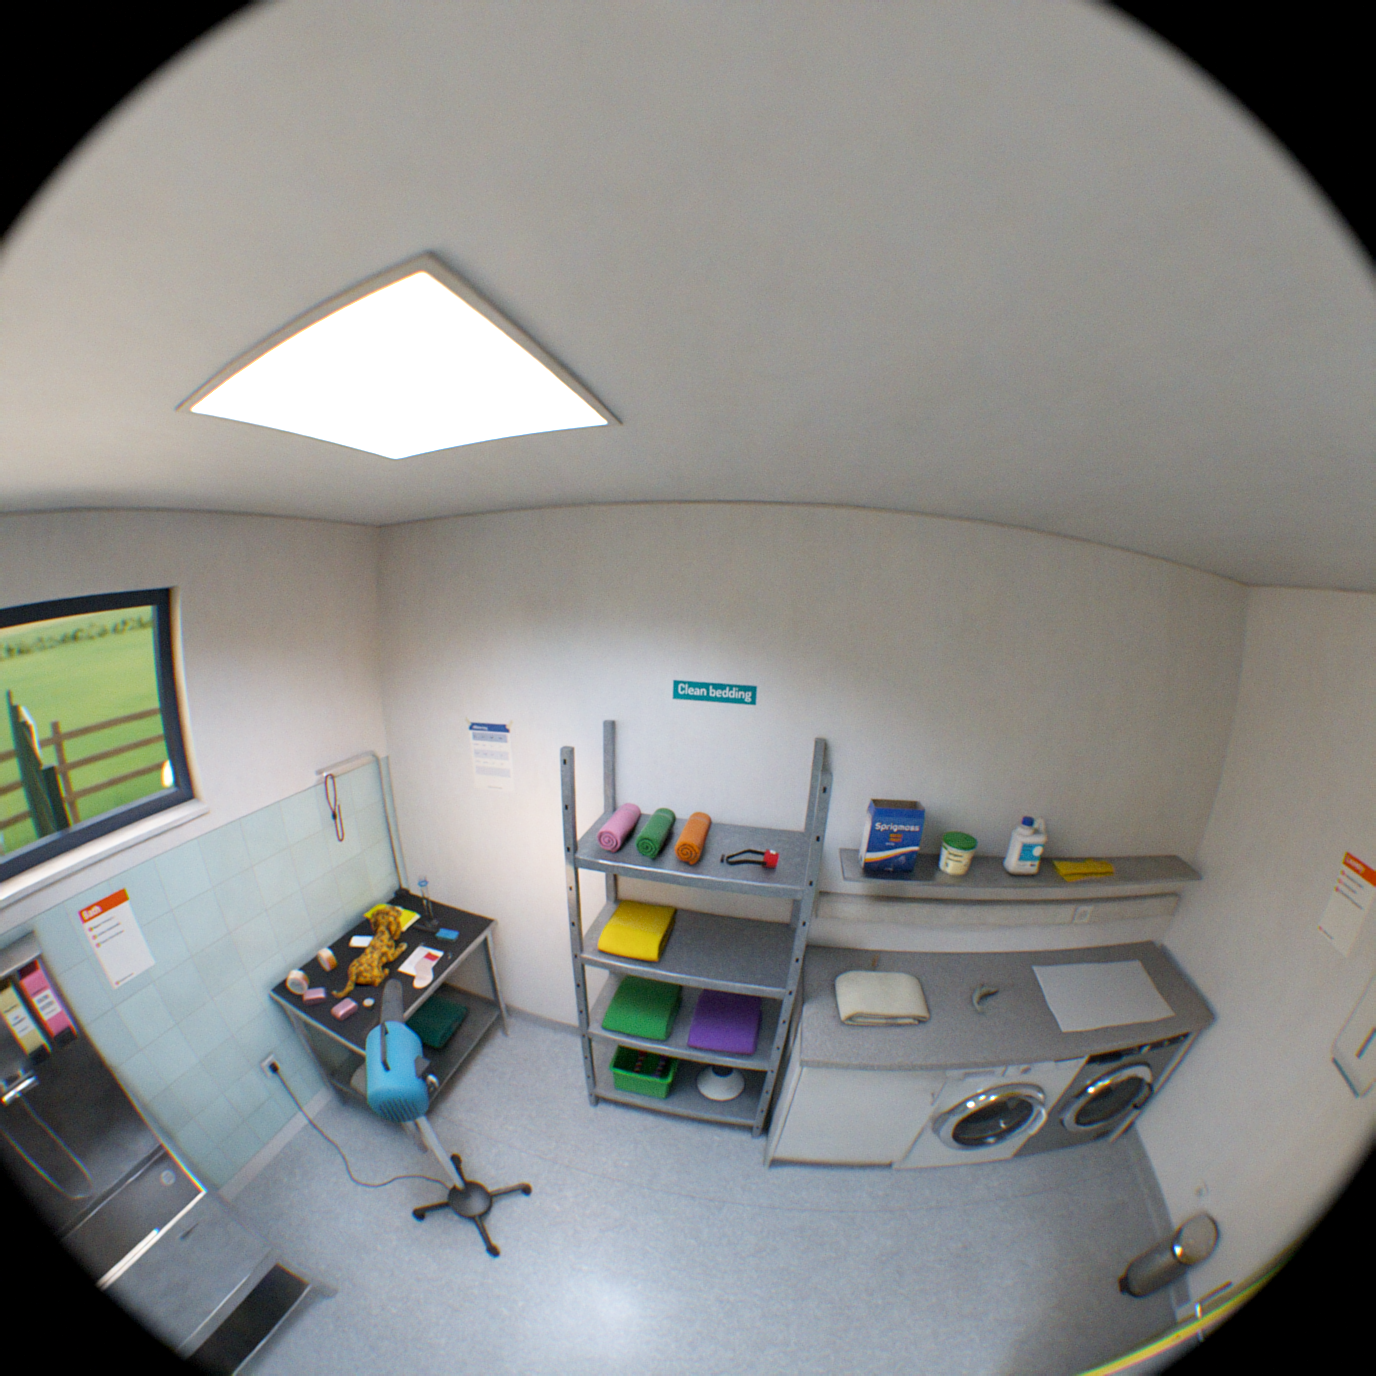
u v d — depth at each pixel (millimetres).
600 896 2045
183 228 126
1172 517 819
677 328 513
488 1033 2223
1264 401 237
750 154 215
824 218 283
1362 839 448
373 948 1627
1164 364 307
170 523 960
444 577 1918
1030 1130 1179
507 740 1991
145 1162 444
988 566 1465
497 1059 2055
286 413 591
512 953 2247
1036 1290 577
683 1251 1122
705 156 220
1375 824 394
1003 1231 941
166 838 1020
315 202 187
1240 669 1224
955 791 1636
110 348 205
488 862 2151
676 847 1524
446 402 694
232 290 249
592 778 1937
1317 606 736
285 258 242
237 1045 1124
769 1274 999
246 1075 1114
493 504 1682
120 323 180
